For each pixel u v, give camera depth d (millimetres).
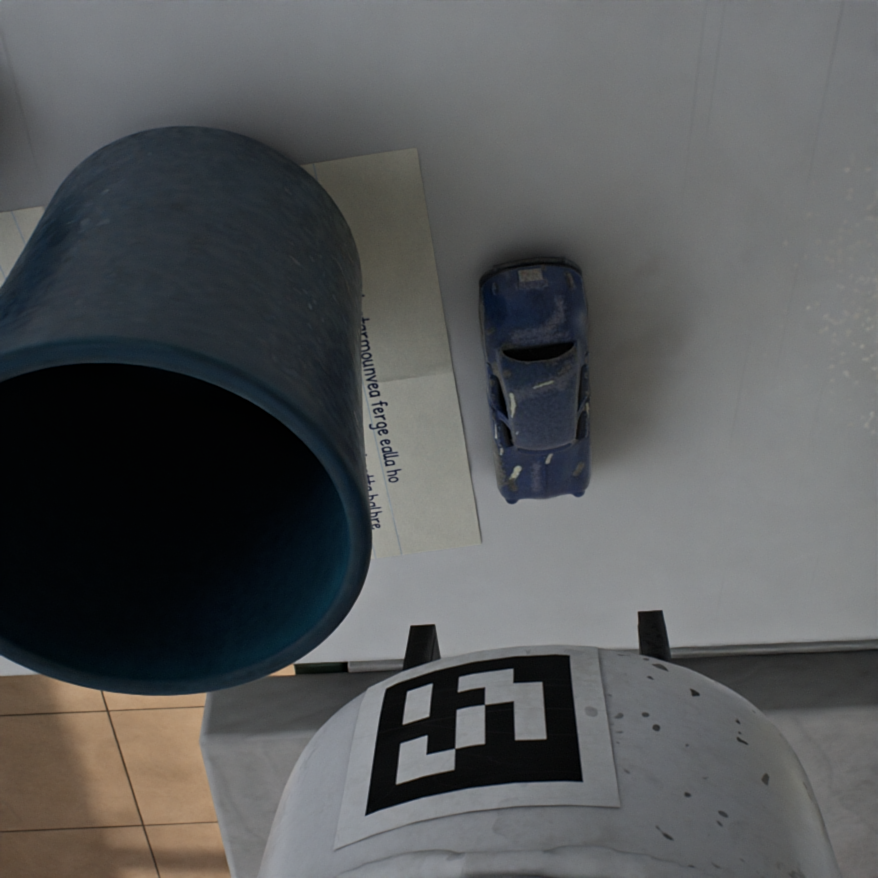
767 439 309
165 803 1815
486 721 135
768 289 279
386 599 342
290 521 225
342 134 250
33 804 1804
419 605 344
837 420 305
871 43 242
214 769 374
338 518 203
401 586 339
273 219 211
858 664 386
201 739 368
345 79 242
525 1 234
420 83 244
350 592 191
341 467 174
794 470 316
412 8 234
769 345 289
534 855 98
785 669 385
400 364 289
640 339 287
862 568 341
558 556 333
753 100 249
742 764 133
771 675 383
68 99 243
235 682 204
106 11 232
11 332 167
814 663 387
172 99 244
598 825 118
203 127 232
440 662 152
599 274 275
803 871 121
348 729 146
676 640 358
